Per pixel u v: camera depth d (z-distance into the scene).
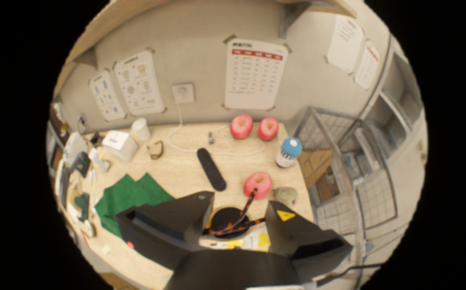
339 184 0.797
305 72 0.399
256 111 0.559
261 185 0.317
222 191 0.371
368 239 0.531
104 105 0.361
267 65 0.384
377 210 0.654
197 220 0.070
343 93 0.462
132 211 0.050
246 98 0.499
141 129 0.411
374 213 0.691
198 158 0.429
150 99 0.431
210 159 0.430
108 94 0.329
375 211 0.686
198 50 0.318
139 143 0.458
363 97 0.459
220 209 0.130
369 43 0.162
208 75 0.402
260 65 0.384
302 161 0.773
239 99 0.500
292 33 0.272
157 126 0.528
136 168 0.385
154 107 0.468
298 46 0.312
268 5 0.192
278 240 0.069
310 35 0.264
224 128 0.548
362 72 0.326
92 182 0.275
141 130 0.414
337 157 0.326
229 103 0.512
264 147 0.504
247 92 0.476
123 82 0.322
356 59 0.281
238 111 0.552
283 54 0.345
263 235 0.293
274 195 0.369
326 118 0.615
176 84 0.407
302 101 0.520
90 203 0.208
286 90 0.474
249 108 0.542
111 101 0.365
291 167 0.455
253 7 0.203
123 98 0.382
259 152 0.487
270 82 0.442
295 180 0.422
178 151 0.457
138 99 0.413
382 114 0.561
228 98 0.492
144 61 0.292
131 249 0.186
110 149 0.339
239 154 0.474
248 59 0.364
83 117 0.326
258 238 0.288
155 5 0.119
